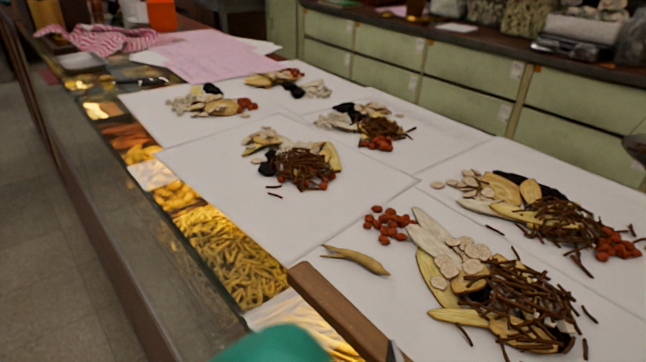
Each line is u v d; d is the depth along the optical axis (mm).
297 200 566
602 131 1464
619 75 1341
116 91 1839
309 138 738
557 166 675
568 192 606
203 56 1161
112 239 1060
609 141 1432
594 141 1469
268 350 88
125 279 1116
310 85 974
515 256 482
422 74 1967
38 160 2490
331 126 788
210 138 724
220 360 96
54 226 1958
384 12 2080
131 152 998
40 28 1248
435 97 1945
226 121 792
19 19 1526
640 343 386
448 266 446
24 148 2614
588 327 397
